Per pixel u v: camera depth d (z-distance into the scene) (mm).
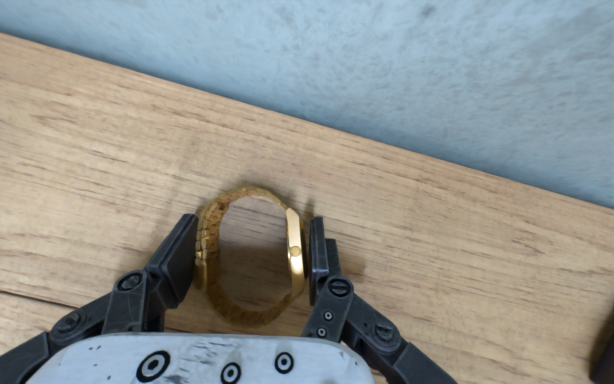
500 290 174
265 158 172
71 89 165
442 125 173
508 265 178
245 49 148
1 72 161
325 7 110
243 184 166
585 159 171
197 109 173
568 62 107
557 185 217
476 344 164
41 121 158
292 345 71
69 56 169
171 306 117
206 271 130
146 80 172
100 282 144
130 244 150
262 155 172
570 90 120
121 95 168
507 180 192
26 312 137
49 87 163
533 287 177
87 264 145
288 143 176
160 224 155
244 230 160
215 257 146
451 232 178
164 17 139
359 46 126
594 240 191
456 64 122
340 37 123
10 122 156
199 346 70
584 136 149
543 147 169
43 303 139
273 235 162
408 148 218
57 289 141
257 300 153
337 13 111
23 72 163
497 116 151
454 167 189
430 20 104
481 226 182
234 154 170
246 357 67
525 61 111
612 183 192
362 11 107
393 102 162
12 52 165
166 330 144
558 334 173
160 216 156
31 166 152
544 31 97
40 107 160
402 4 100
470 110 151
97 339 72
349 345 95
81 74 167
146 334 75
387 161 183
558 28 95
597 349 174
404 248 171
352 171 178
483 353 164
